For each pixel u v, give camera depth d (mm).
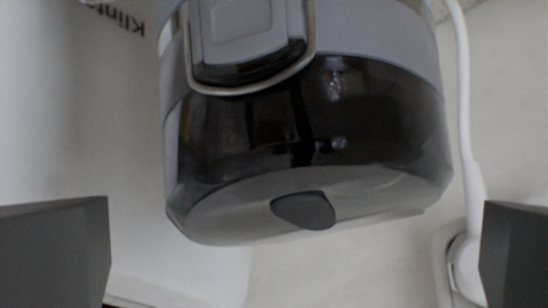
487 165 552
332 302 587
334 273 594
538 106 544
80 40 463
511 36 573
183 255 463
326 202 244
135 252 443
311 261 609
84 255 113
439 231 531
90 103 452
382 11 245
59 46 451
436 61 259
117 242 436
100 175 440
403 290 558
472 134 566
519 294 110
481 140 560
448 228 526
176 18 257
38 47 441
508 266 113
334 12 239
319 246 609
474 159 559
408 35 248
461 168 513
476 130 565
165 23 264
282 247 629
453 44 598
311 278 604
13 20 437
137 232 446
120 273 437
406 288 557
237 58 227
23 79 428
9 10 437
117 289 451
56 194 419
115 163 450
